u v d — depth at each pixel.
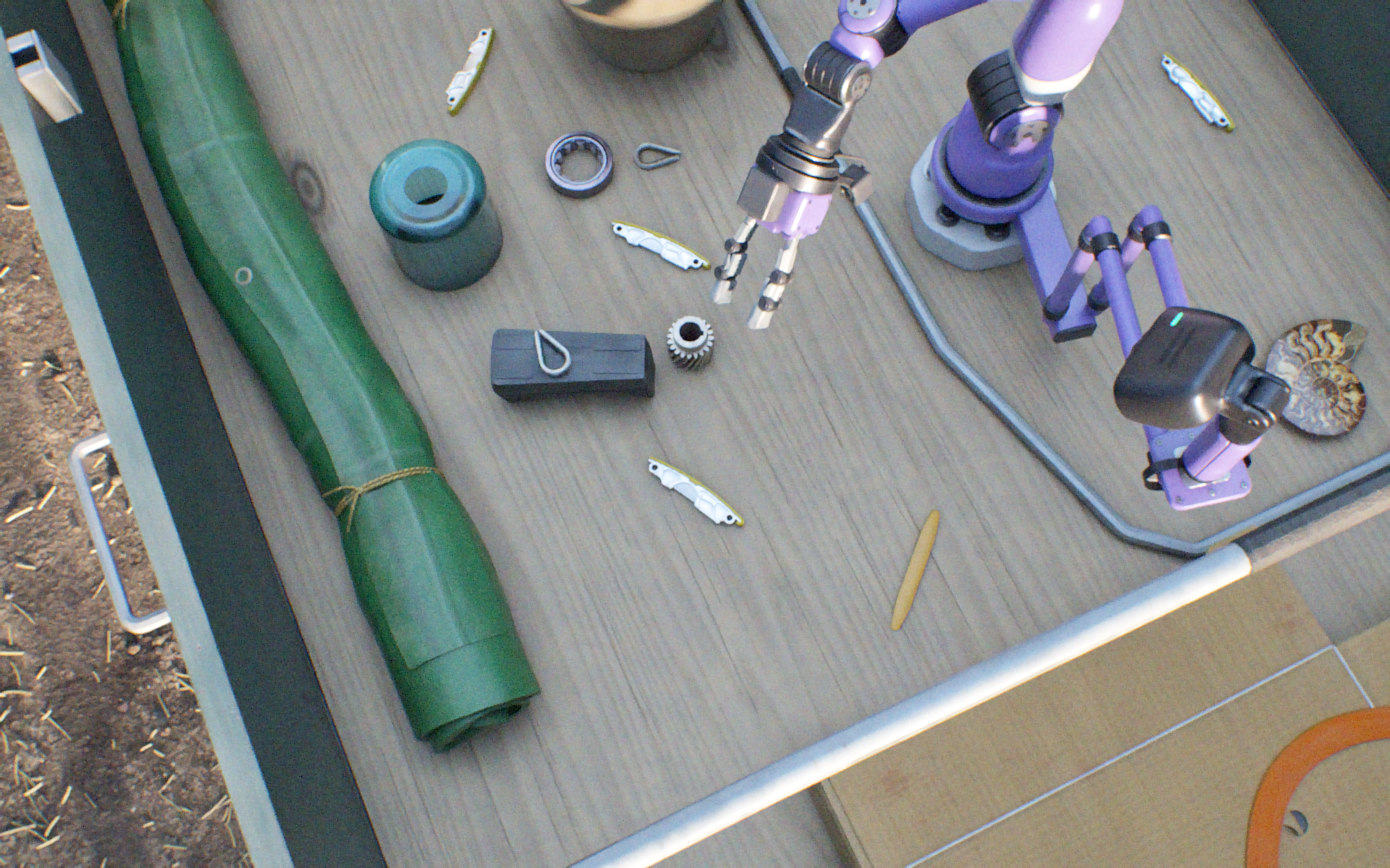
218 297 1.364
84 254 1.156
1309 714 1.204
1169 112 1.527
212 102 1.420
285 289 1.341
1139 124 1.523
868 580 1.357
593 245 1.479
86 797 1.822
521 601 1.353
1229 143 1.514
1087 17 1.140
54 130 1.246
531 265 1.472
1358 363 1.428
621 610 1.349
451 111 1.525
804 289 1.460
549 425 1.413
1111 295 1.136
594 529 1.376
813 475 1.393
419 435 1.324
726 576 1.360
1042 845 1.170
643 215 1.490
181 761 1.837
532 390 1.371
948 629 1.341
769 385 1.425
